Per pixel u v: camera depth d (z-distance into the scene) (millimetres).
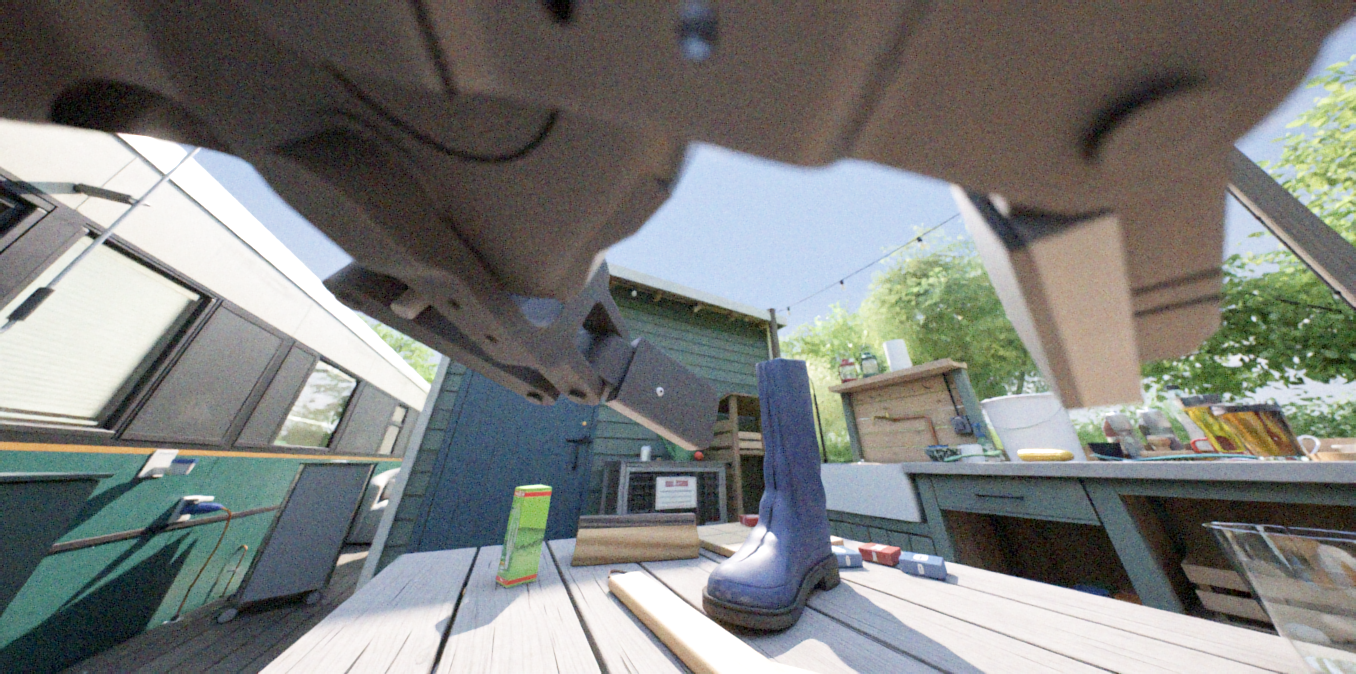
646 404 85
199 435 1749
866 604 331
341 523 2188
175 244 1441
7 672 1223
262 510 2331
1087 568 1237
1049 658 240
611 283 2725
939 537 1249
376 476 3951
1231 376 7502
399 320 72
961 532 1320
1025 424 1246
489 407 2014
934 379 1837
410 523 1651
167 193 1371
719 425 2489
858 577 412
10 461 1111
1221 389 7443
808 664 230
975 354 10178
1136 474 865
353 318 2963
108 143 1168
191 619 1805
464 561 464
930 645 256
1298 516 929
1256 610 773
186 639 1609
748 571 300
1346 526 874
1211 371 7233
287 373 2276
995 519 1468
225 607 1964
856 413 2224
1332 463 661
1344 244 977
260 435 2164
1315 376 6275
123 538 1503
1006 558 1411
